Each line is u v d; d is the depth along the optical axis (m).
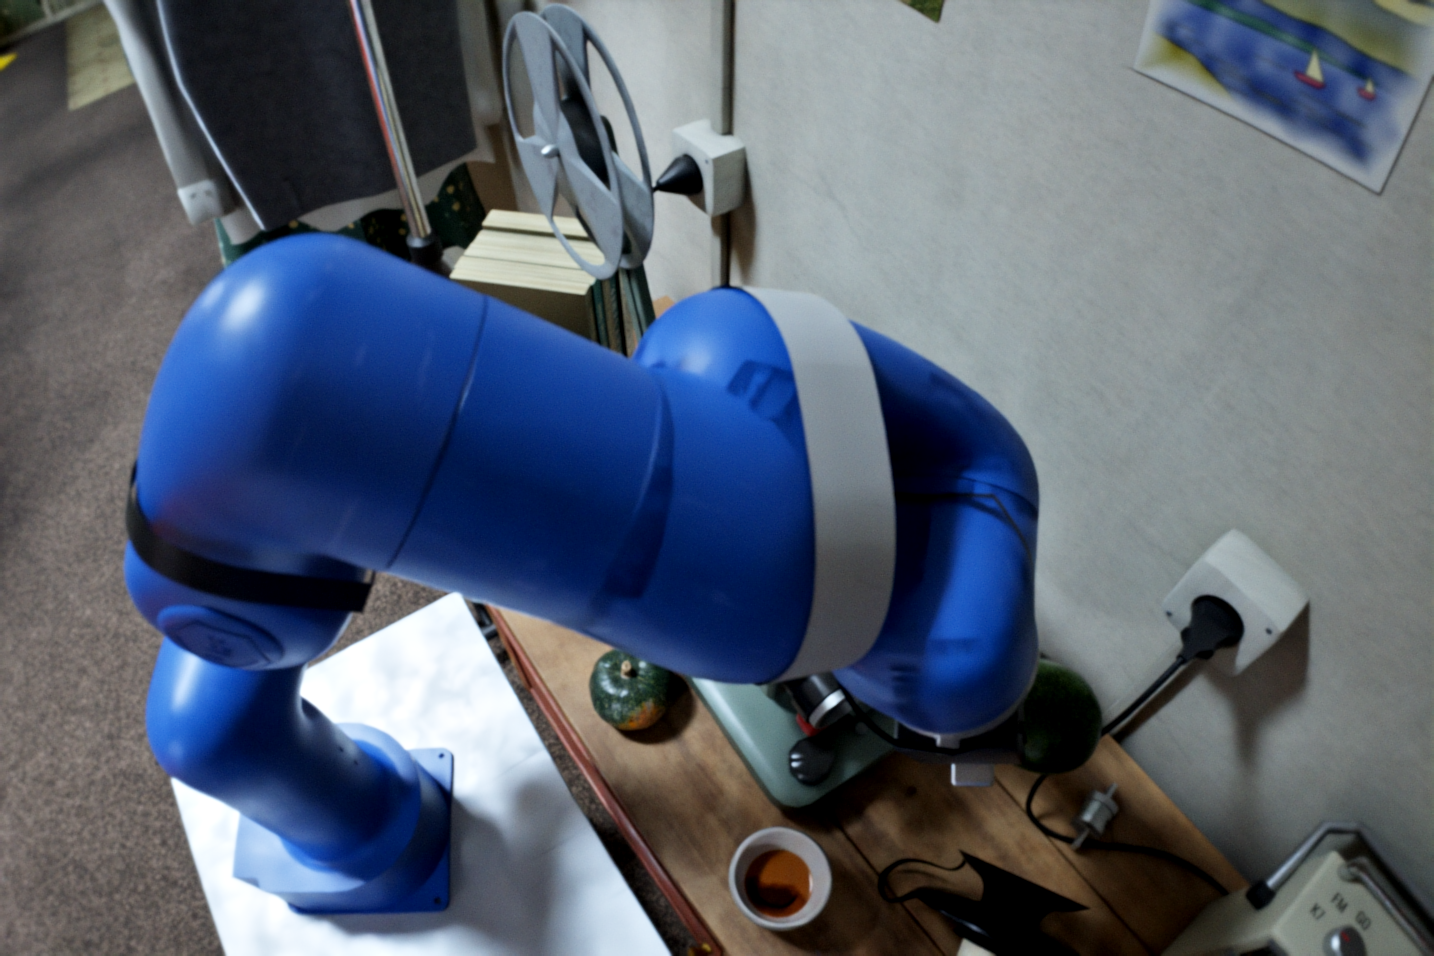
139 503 0.197
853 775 0.618
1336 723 0.468
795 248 0.757
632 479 0.201
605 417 0.201
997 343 0.596
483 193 1.513
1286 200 0.358
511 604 0.213
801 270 0.767
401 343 0.176
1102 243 0.472
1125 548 0.579
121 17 0.689
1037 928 0.489
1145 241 0.445
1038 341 0.560
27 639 1.474
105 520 1.665
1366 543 0.402
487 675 0.667
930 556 0.267
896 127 0.570
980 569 0.263
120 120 2.890
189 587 0.194
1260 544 0.470
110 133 2.824
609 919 0.554
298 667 0.409
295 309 0.164
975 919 0.478
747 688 0.653
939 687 0.260
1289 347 0.396
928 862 0.580
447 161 0.948
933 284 0.624
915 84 0.533
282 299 0.164
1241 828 0.590
